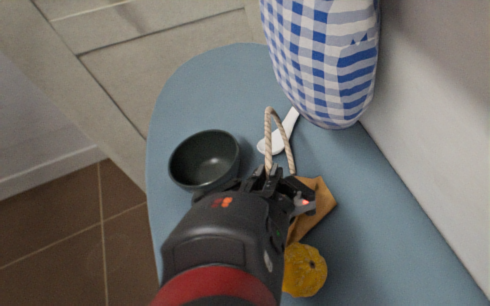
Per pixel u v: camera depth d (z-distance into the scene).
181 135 0.628
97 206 1.435
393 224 0.522
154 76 0.844
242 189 0.365
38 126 1.351
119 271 1.267
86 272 1.263
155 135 0.627
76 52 0.712
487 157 0.344
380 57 0.477
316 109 0.425
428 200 0.520
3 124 1.278
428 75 0.384
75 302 1.198
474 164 0.370
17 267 1.271
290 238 0.489
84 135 1.477
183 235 0.215
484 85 0.307
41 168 1.452
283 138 0.592
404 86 0.446
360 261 0.485
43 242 1.333
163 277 0.217
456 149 0.391
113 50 0.755
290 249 0.441
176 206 0.536
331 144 0.620
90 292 1.219
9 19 0.619
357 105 0.421
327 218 0.527
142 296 1.214
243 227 0.224
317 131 0.640
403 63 0.425
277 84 0.721
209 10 0.807
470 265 0.476
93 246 1.326
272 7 0.371
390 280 0.470
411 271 0.478
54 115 1.357
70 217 1.401
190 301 0.183
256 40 0.929
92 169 1.553
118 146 0.908
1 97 1.219
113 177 1.527
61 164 1.490
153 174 0.573
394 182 0.571
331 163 0.593
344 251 0.494
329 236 0.508
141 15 0.734
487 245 0.413
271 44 0.418
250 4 0.852
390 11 0.404
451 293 0.460
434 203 0.504
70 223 1.385
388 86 0.490
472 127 0.347
